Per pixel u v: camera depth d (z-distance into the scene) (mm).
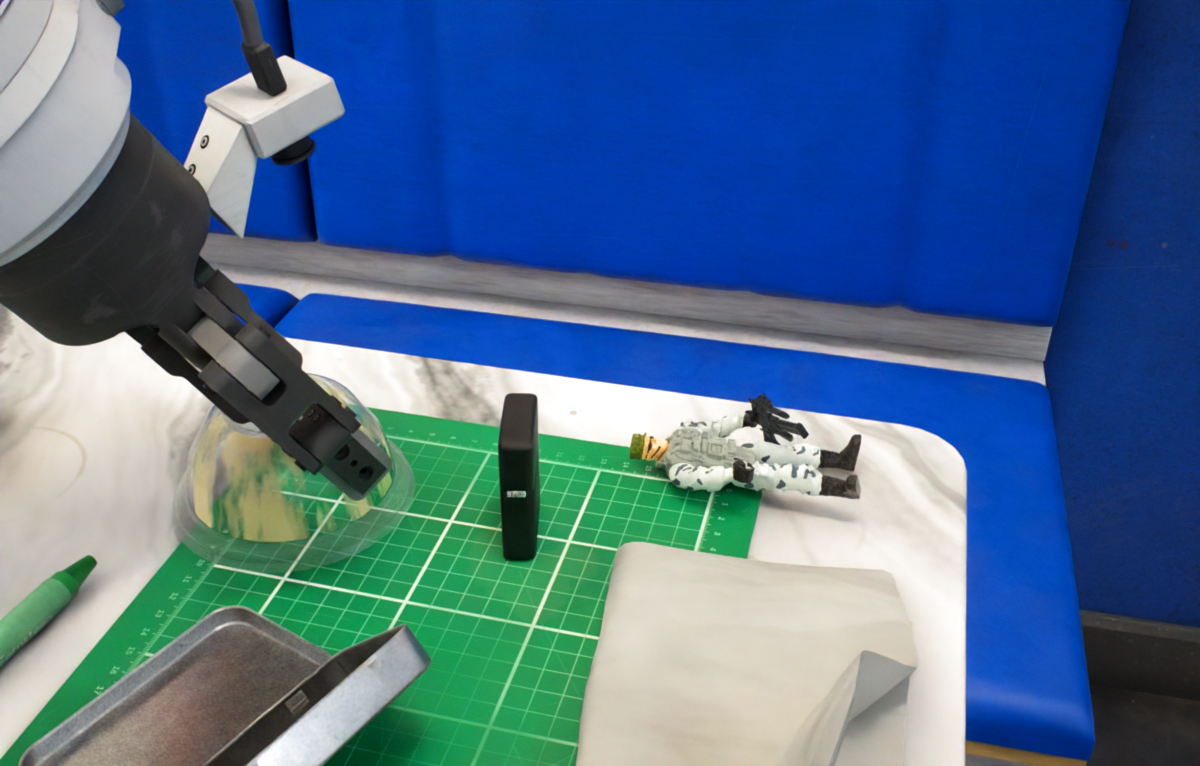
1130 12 1041
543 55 1100
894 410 1062
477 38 1107
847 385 1097
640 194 1149
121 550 490
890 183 1085
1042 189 1056
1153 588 1343
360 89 1164
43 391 590
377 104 1168
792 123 1077
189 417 571
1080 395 1242
